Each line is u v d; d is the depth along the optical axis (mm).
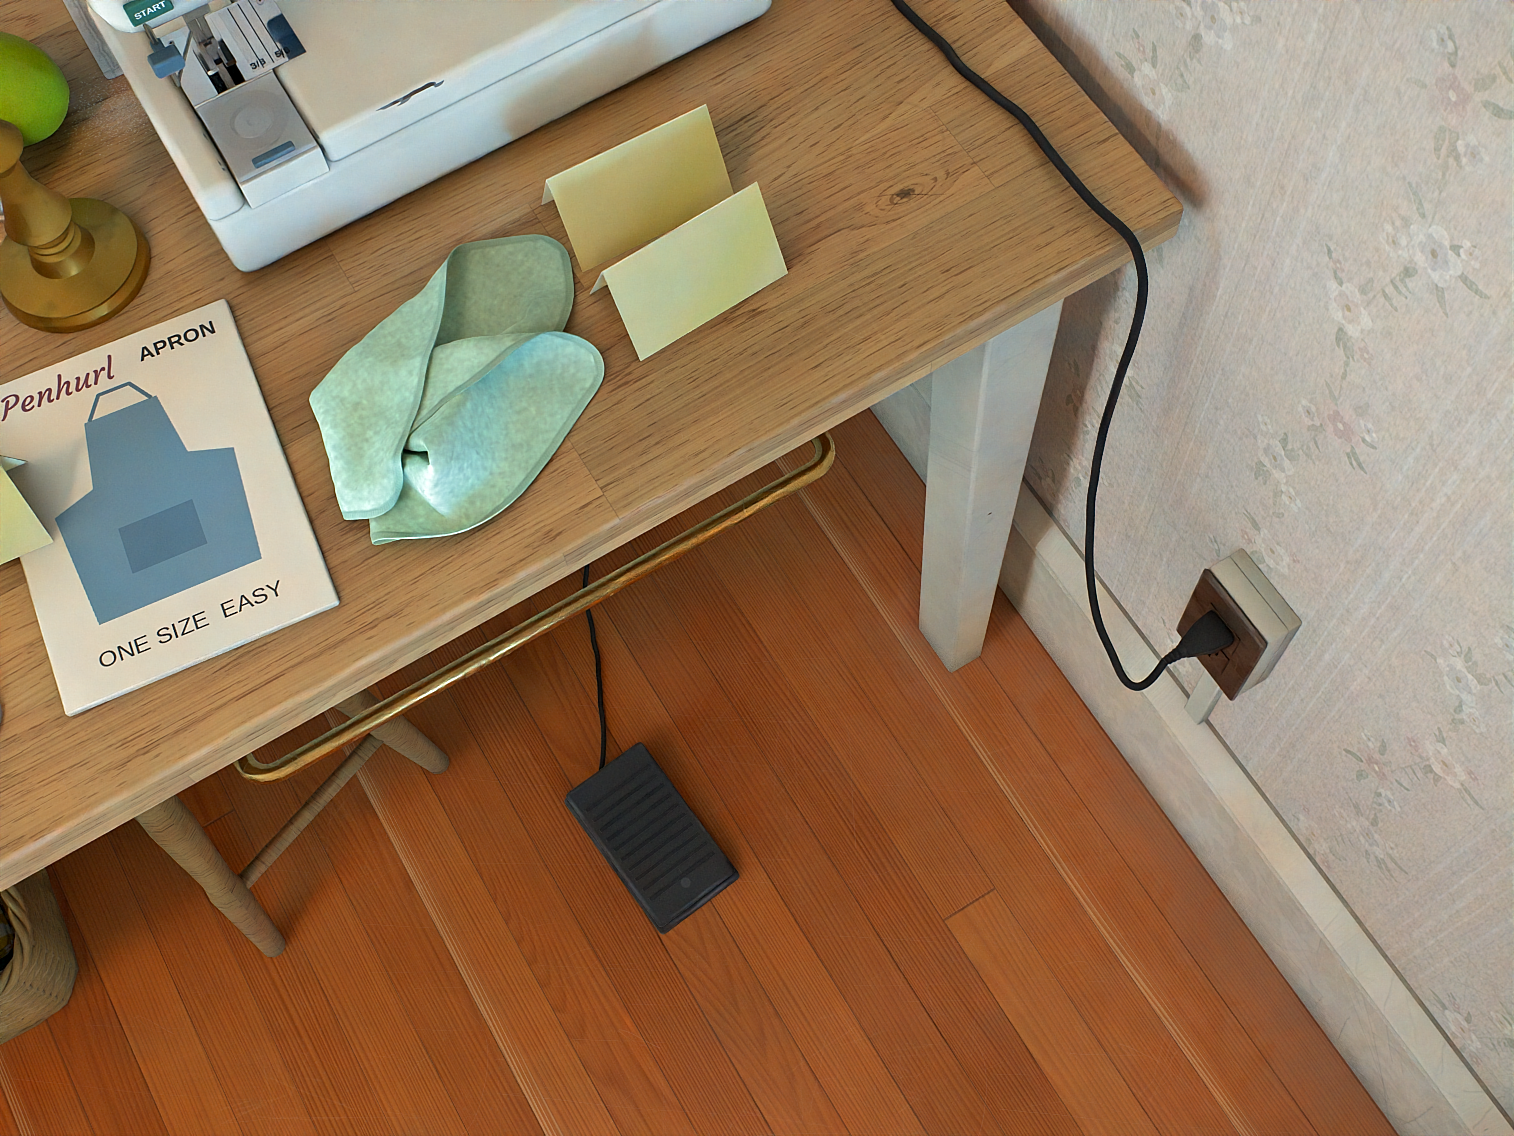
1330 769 1271
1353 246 907
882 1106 1507
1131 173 1001
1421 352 901
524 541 923
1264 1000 1529
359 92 943
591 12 964
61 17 1085
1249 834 1432
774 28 1056
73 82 1063
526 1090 1526
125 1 837
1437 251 846
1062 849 1592
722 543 1733
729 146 1022
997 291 973
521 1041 1544
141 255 1001
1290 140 909
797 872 1594
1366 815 1256
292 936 1591
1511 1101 1285
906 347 961
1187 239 1060
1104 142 1011
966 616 1540
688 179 986
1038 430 1449
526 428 949
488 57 951
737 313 974
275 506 932
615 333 973
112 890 1616
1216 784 1443
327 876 1613
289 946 1588
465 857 1614
